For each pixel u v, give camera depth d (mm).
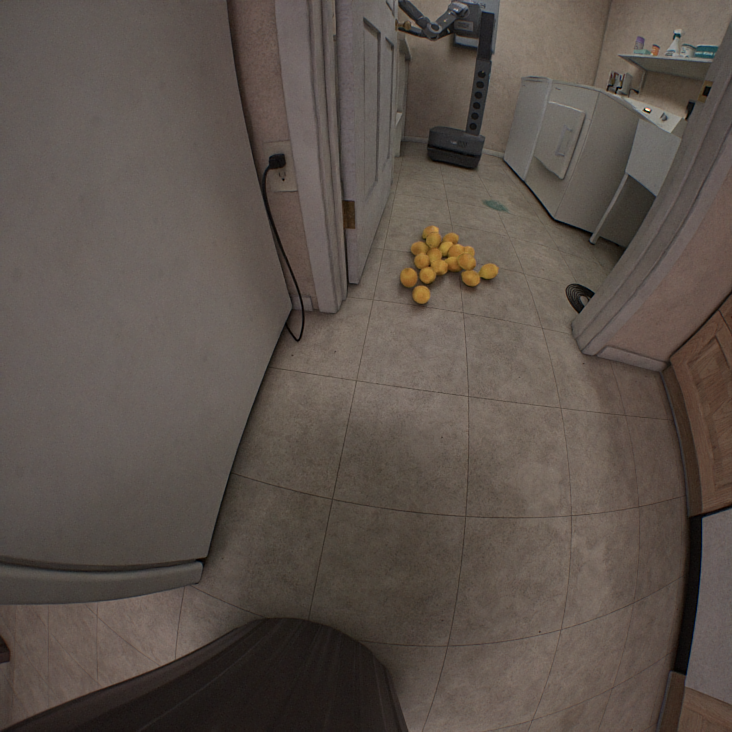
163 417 324
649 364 676
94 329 198
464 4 586
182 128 226
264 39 219
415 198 1299
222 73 231
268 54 248
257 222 496
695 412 445
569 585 385
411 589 431
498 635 350
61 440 157
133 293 246
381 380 696
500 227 1159
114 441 234
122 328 238
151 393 298
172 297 315
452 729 202
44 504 119
